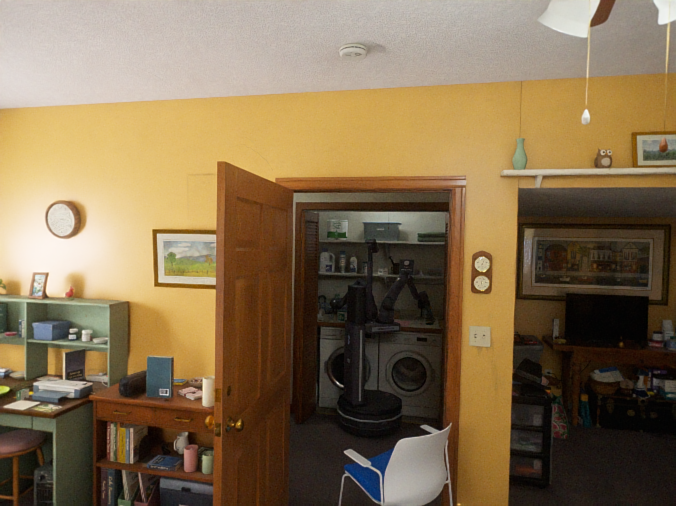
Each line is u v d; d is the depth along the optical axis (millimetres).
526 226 4703
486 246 2497
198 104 2846
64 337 2992
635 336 4272
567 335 4383
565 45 2000
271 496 2443
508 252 2474
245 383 2029
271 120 2745
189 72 2413
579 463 3531
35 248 3137
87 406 2644
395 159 2592
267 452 2367
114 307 2832
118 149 2977
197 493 2486
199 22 1856
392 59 2189
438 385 4328
